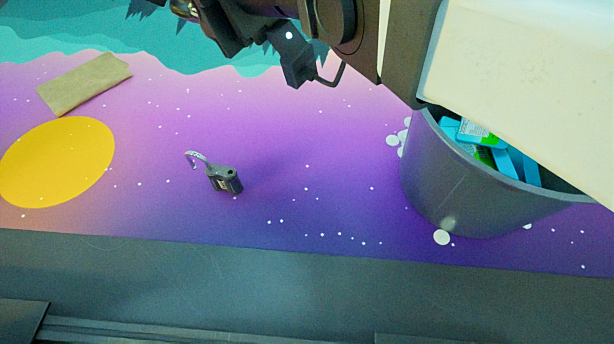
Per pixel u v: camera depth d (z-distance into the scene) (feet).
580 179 0.328
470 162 1.109
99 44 2.543
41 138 2.080
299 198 1.865
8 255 1.699
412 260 1.684
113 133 2.101
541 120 0.339
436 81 0.436
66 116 2.173
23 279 1.638
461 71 0.398
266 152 2.027
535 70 0.322
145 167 1.970
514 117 0.365
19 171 1.955
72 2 2.821
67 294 1.601
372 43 0.499
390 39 0.447
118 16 2.724
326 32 0.569
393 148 2.044
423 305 1.576
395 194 1.879
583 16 0.276
